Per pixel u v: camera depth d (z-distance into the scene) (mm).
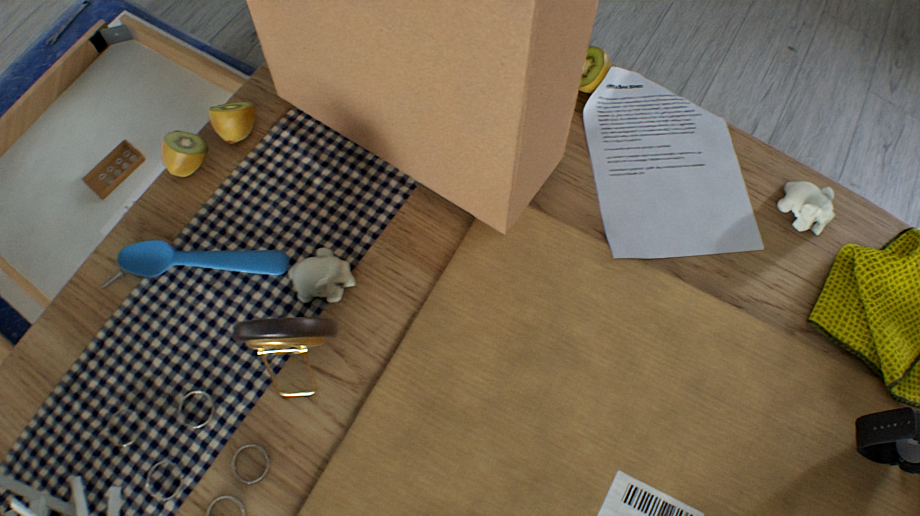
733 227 604
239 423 515
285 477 500
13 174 1449
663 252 591
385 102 533
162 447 504
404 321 558
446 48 429
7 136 1459
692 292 571
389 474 500
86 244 1375
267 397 526
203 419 515
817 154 1558
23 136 1496
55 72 1502
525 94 423
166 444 505
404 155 586
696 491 498
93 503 482
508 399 528
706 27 1726
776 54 1695
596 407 526
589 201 612
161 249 573
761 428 520
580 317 559
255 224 591
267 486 496
